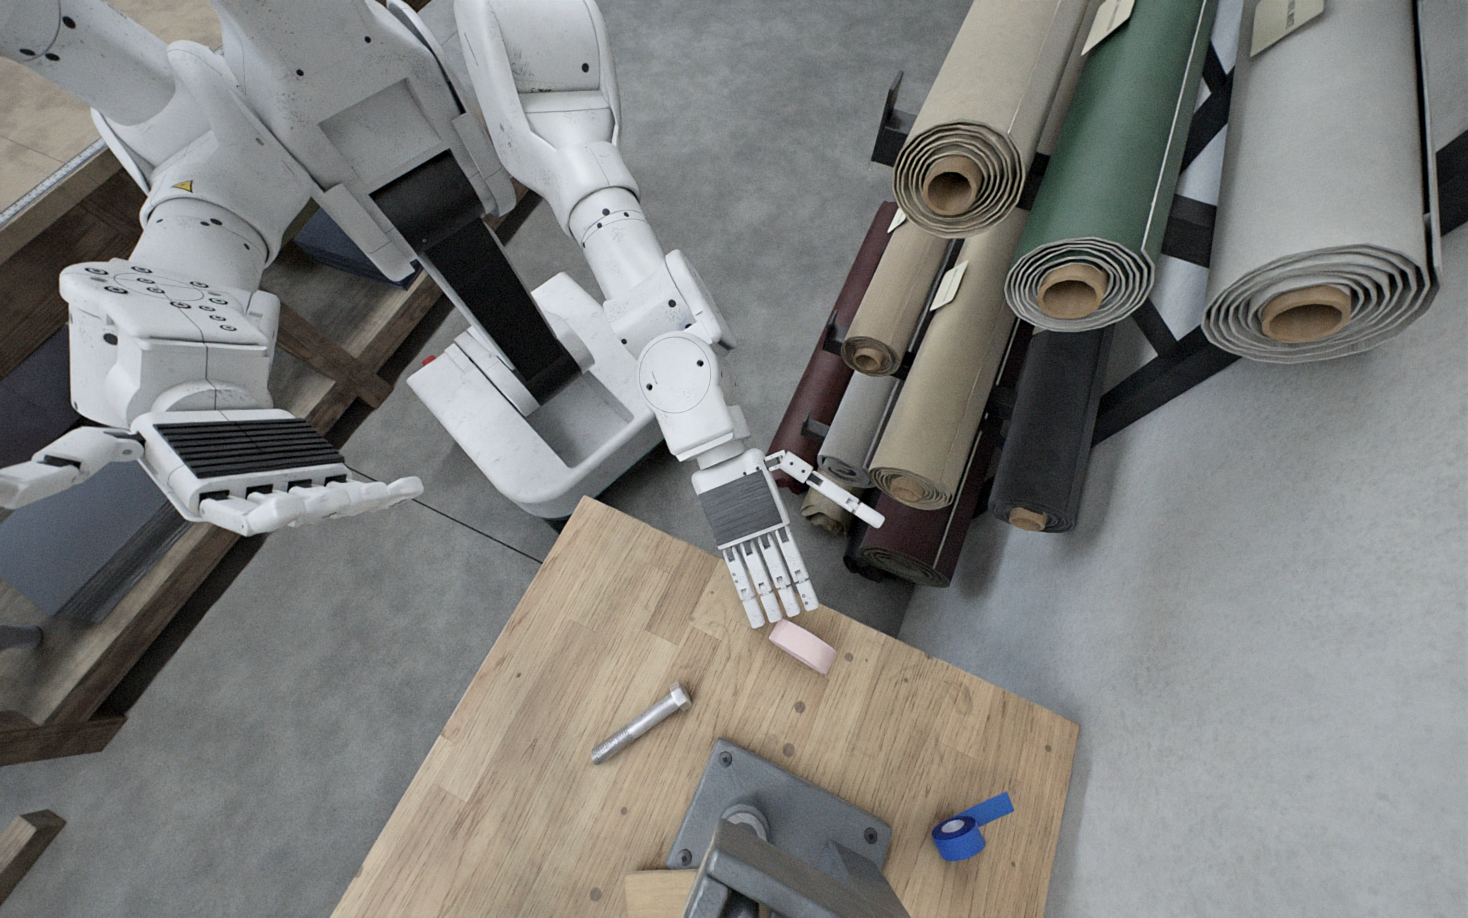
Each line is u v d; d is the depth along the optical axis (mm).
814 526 1532
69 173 866
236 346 338
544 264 1888
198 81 474
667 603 576
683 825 482
